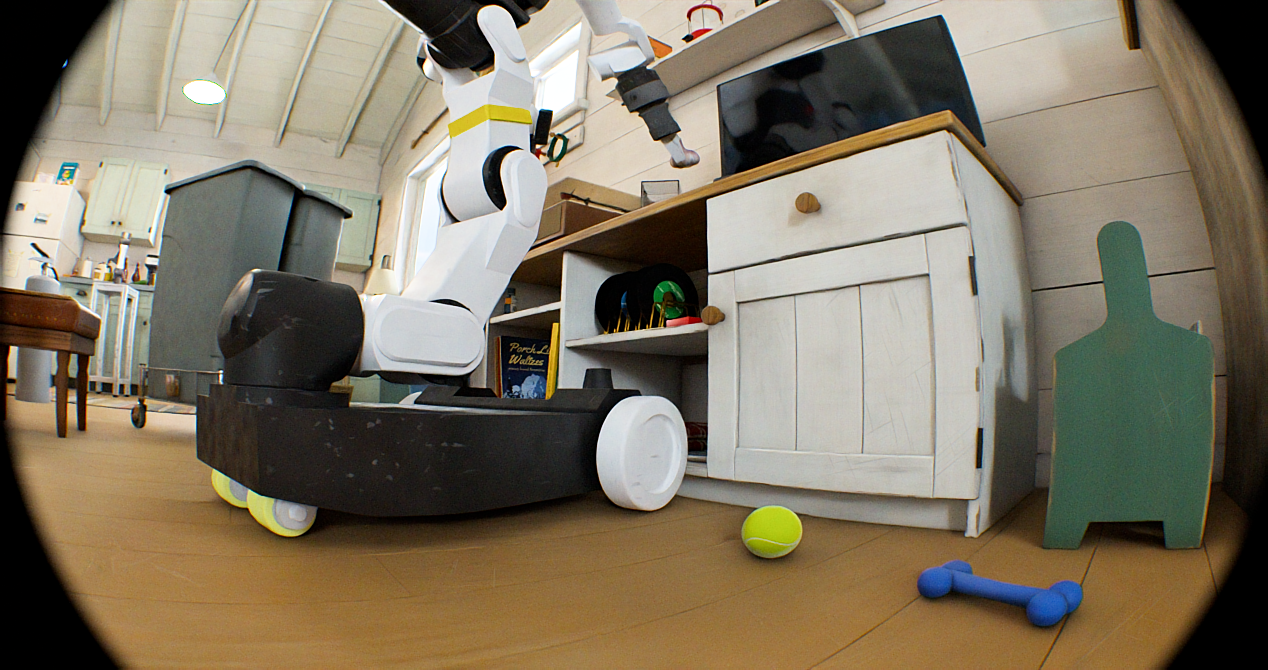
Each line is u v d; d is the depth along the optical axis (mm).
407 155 4227
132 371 2903
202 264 1250
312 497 504
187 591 300
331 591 385
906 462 635
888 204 690
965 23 957
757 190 869
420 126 4078
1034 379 802
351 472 536
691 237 1207
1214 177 444
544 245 1356
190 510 537
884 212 695
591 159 2031
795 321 804
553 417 761
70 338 825
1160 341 399
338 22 3530
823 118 1007
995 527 594
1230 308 476
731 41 1373
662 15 1808
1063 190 819
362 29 3686
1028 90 860
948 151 622
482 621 372
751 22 1275
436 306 770
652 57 1001
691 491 975
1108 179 744
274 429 490
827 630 354
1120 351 436
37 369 1351
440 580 461
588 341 1215
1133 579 312
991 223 696
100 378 2454
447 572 488
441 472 601
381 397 2401
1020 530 559
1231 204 399
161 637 214
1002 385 645
